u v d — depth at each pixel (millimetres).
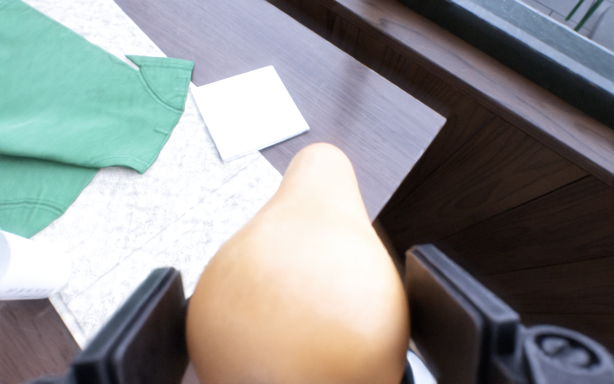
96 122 373
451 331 72
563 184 446
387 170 390
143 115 385
